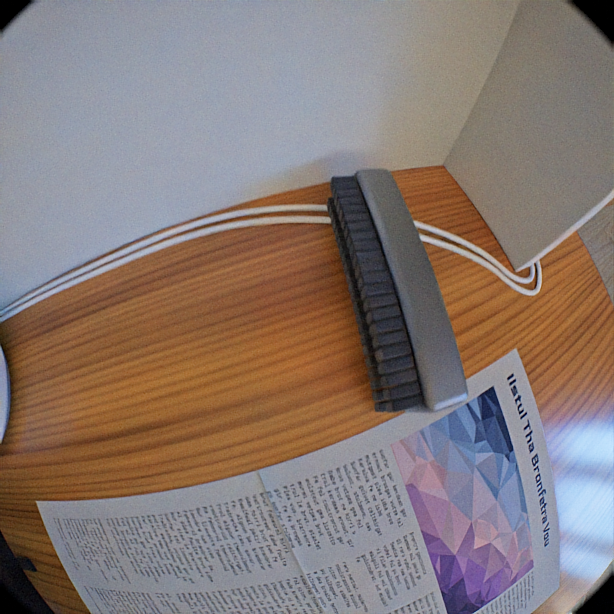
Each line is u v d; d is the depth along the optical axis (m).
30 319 0.121
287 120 0.108
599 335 0.129
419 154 0.154
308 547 0.091
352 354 0.122
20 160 0.061
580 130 0.063
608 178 0.060
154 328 0.123
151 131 0.087
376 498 0.100
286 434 0.110
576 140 0.068
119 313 0.125
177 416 0.110
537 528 0.086
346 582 0.084
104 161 0.088
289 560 0.089
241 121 0.100
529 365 0.122
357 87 0.099
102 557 0.078
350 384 0.118
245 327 0.125
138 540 0.086
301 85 0.092
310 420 0.112
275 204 0.150
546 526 0.086
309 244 0.141
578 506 0.087
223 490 0.100
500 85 0.092
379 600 0.079
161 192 0.119
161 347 0.120
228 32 0.061
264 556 0.089
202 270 0.134
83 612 0.056
